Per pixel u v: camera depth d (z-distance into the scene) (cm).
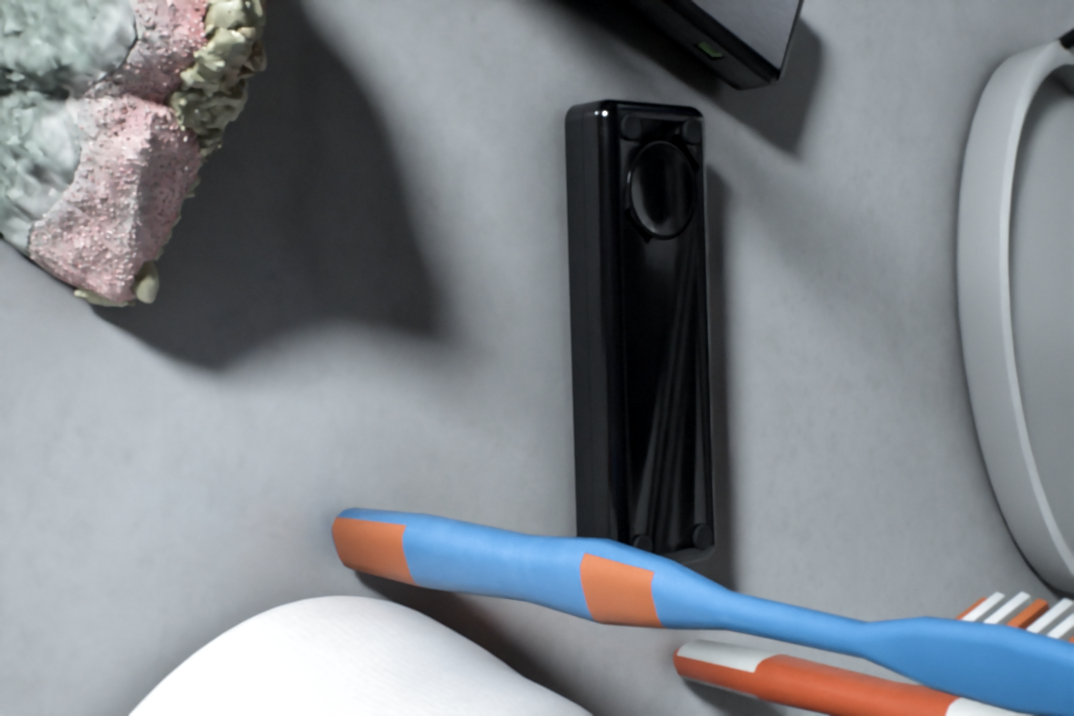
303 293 31.1
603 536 34.9
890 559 44.1
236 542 30.1
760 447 40.4
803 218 41.5
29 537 27.4
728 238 39.6
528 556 26.1
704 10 36.2
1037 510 46.2
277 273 30.7
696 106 38.7
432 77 33.2
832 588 42.4
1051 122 47.9
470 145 33.9
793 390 41.3
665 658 38.1
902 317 44.5
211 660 28.1
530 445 35.1
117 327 28.5
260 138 30.4
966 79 46.4
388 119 32.5
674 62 38.2
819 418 42.0
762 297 40.5
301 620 29.0
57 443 27.7
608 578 24.5
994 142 45.2
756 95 40.2
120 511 28.5
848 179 42.8
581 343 35.2
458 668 27.6
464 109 33.8
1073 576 47.3
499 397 34.5
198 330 29.5
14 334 27.2
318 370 31.3
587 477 35.2
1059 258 48.3
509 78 34.7
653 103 35.5
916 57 44.7
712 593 23.0
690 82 38.6
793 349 41.3
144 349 28.8
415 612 31.2
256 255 30.4
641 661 37.5
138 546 28.8
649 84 37.6
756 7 37.4
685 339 35.9
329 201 31.5
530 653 35.2
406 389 32.8
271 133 30.6
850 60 42.8
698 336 36.2
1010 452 45.9
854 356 43.0
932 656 19.8
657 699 37.9
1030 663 18.7
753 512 40.3
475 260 34.0
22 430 27.3
